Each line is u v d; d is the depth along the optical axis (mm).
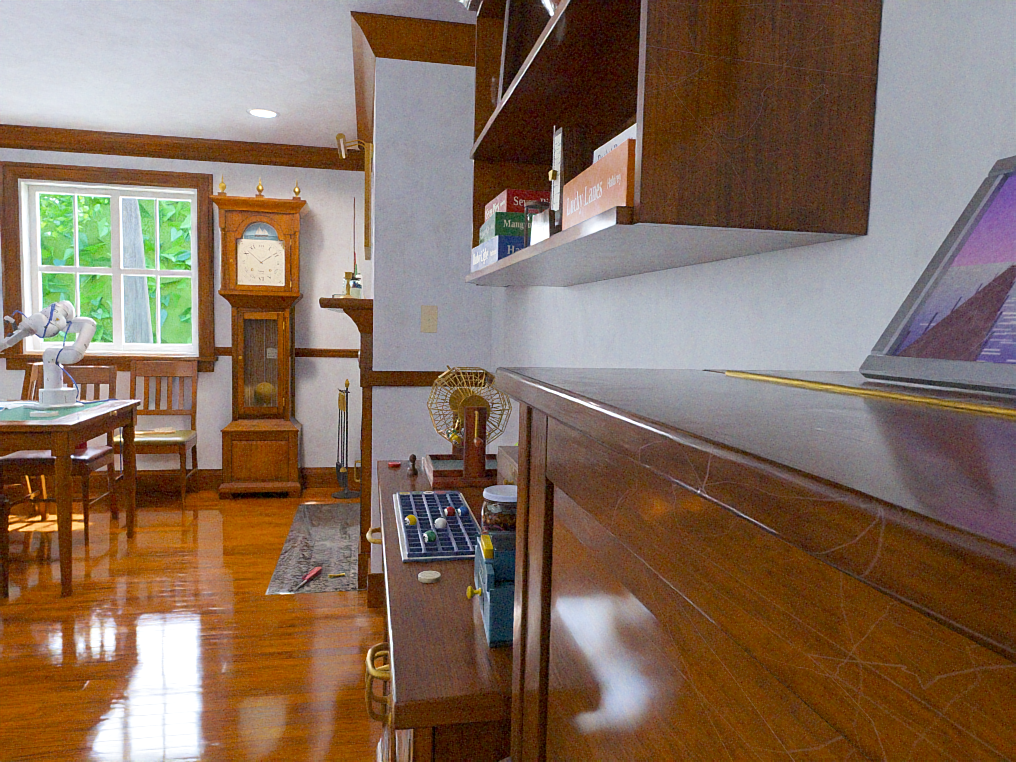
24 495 4353
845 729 207
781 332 926
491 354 3088
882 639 192
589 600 448
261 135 4698
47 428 3009
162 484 5023
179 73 3537
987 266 542
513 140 1638
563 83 1244
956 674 168
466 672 753
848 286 798
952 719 169
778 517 199
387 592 972
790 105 736
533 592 589
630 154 755
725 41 716
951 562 140
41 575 3355
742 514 219
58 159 4740
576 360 1833
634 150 755
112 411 3524
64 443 3041
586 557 455
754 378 566
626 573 389
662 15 701
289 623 2894
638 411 324
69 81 3701
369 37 2847
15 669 2467
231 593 3194
